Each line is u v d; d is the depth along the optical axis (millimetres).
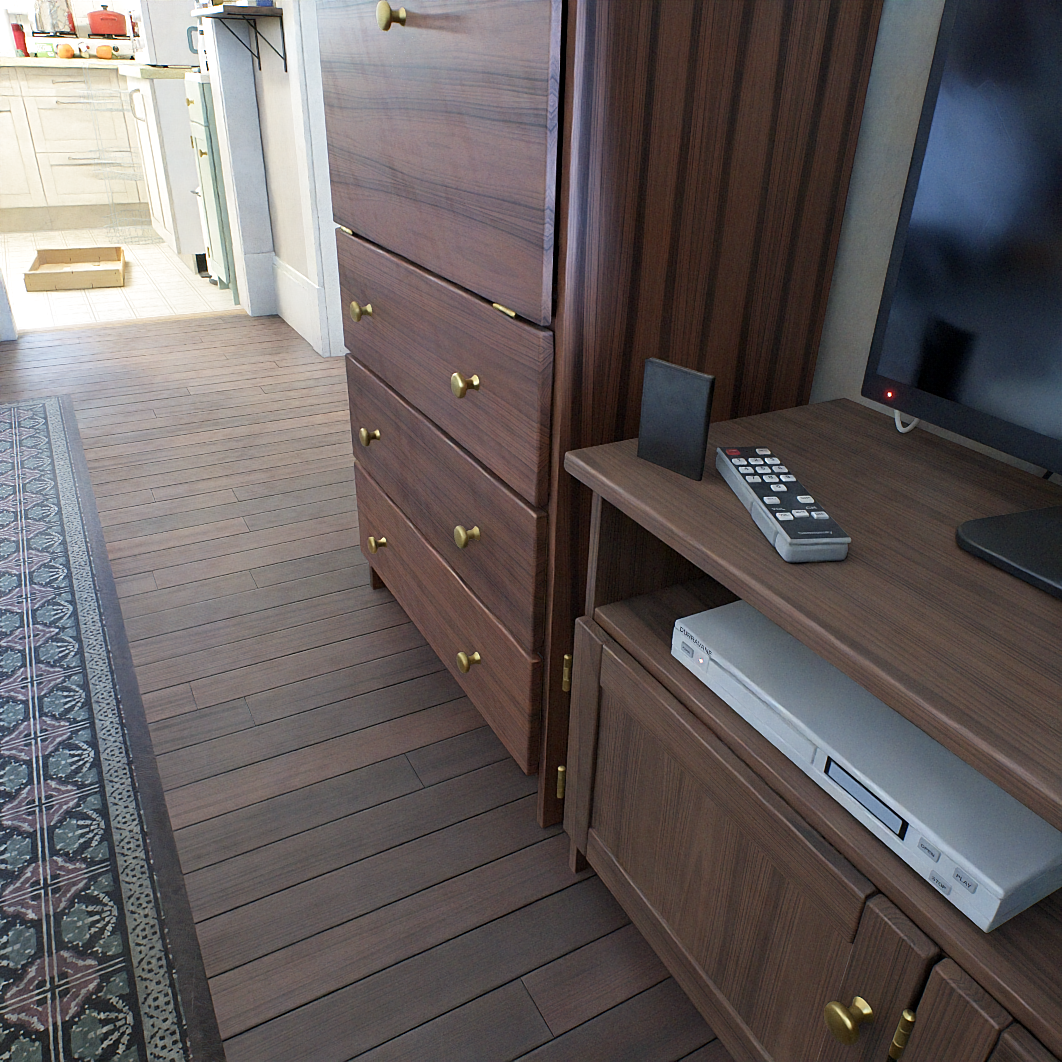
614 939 1066
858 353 1047
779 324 1017
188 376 2897
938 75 716
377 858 1165
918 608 634
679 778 837
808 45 872
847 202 1015
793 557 682
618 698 899
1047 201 660
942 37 706
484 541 1131
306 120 2754
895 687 557
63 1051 924
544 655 1086
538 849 1186
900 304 794
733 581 680
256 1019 966
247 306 3599
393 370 1304
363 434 1418
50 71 4777
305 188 2883
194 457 2314
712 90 841
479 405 1054
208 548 1888
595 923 1085
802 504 731
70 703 1418
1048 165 654
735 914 800
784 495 746
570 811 1068
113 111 4558
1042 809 481
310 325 3198
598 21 758
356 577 1797
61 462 2249
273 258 3515
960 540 710
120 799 1238
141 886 1110
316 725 1395
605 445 893
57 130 4913
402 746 1358
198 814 1226
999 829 620
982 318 726
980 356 735
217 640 1592
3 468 2208
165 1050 928
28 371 2901
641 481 817
